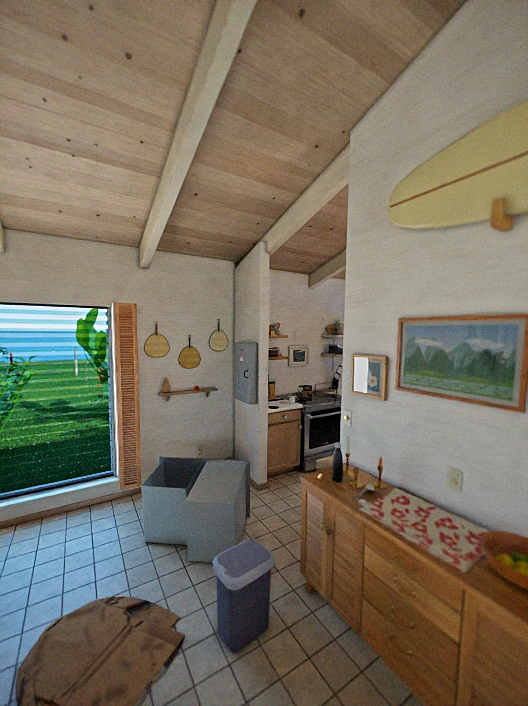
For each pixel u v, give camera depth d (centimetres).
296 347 452.0
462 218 149.8
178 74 166.9
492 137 137.9
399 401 193.6
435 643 133.5
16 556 246.9
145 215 276.0
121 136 197.6
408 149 182.0
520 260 138.5
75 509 311.9
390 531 152.7
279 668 166.3
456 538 146.5
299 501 330.3
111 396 329.1
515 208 131.9
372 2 148.0
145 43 151.2
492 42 144.3
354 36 160.9
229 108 189.6
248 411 367.8
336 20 153.0
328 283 478.7
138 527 284.3
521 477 141.3
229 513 233.8
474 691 120.9
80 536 271.2
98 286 308.1
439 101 165.8
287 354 447.8
